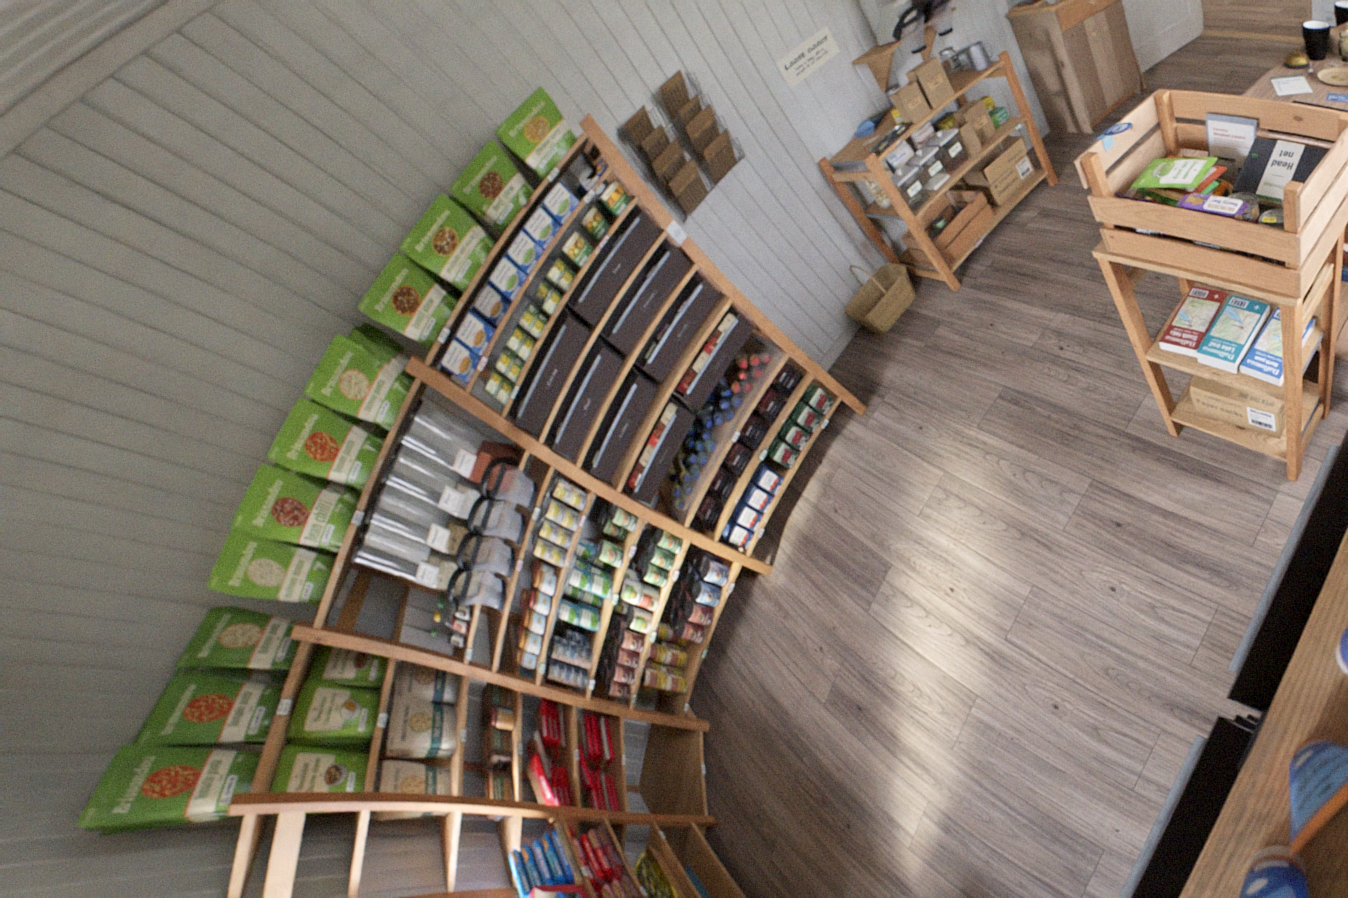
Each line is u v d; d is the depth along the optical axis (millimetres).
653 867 818
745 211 1387
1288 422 1421
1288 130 938
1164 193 953
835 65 1397
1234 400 1559
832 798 1386
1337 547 686
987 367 2048
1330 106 1276
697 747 1384
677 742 1384
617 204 642
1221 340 1368
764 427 1584
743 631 1642
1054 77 2408
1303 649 367
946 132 1846
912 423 1969
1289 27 3334
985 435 1913
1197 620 1601
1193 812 533
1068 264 2256
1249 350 1364
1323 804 201
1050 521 1756
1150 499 1766
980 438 1910
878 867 1296
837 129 1604
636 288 942
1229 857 314
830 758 1445
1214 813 562
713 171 1122
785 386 1638
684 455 1382
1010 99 2424
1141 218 935
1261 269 943
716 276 1129
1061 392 1964
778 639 1626
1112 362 2002
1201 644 1572
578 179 559
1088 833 1362
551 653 694
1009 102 2430
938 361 2090
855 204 1876
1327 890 301
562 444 690
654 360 985
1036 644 1594
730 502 1489
